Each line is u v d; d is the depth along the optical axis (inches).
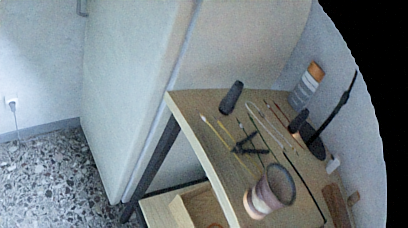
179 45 18.10
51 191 53.18
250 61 20.64
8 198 52.25
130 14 20.86
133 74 25.37
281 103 21.48
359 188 14.33
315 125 21.08
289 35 16.09
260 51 19.11
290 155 18.13
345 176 17.11
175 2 13.98
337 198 15.38
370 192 11.73
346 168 16.68
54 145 57.96
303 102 19.56
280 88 25.57
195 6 14.72
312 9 10.28
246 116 19.62
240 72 22.30
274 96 21.85
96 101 41.27
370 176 11.43
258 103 20.75
